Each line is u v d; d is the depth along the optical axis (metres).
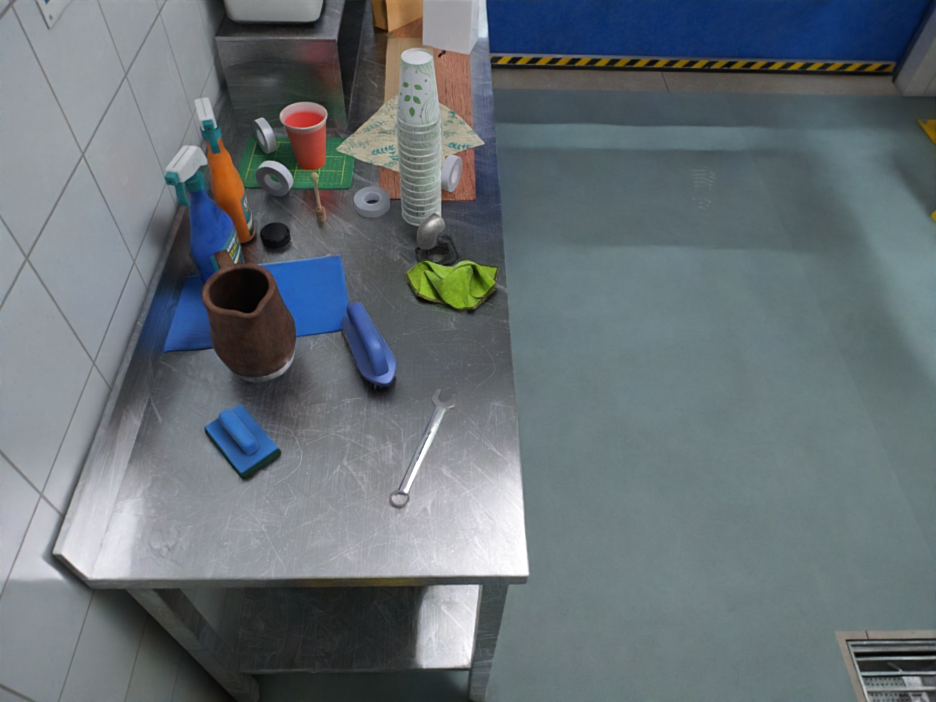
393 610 1.527
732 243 2.647
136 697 1.102
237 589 1.643
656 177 2.887
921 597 1.812
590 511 1.934
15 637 0.790
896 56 3.380
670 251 2.608
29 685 0.817
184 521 0.981
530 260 2.553
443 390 1.137
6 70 0.770
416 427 1.091
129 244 1.073
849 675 1.687
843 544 1.897
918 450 2.094
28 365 0.813
